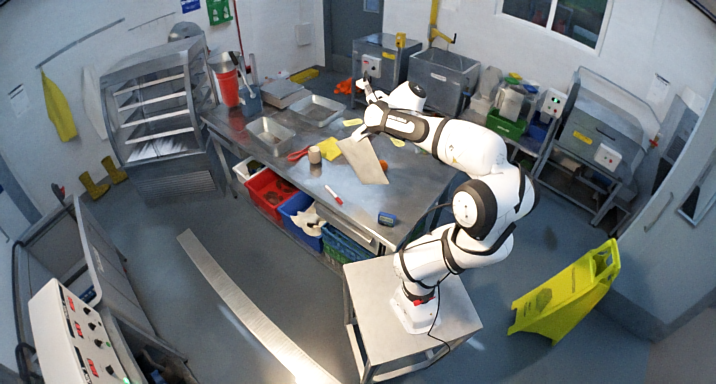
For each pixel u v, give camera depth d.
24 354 0.587
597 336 1.472
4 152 1.332
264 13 3.321
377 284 1.095
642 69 1.561
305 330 1.712
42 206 1.935
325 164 1.495
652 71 1.479
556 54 2.190
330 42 4.295
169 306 1.746
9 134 1.344
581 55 1.999
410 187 1.378
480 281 1.948
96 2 1.615
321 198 1.325
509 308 1.769
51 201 2.033
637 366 1.165
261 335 1.670
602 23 1.714
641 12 1.267
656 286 1.129
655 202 1.006
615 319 1.499
